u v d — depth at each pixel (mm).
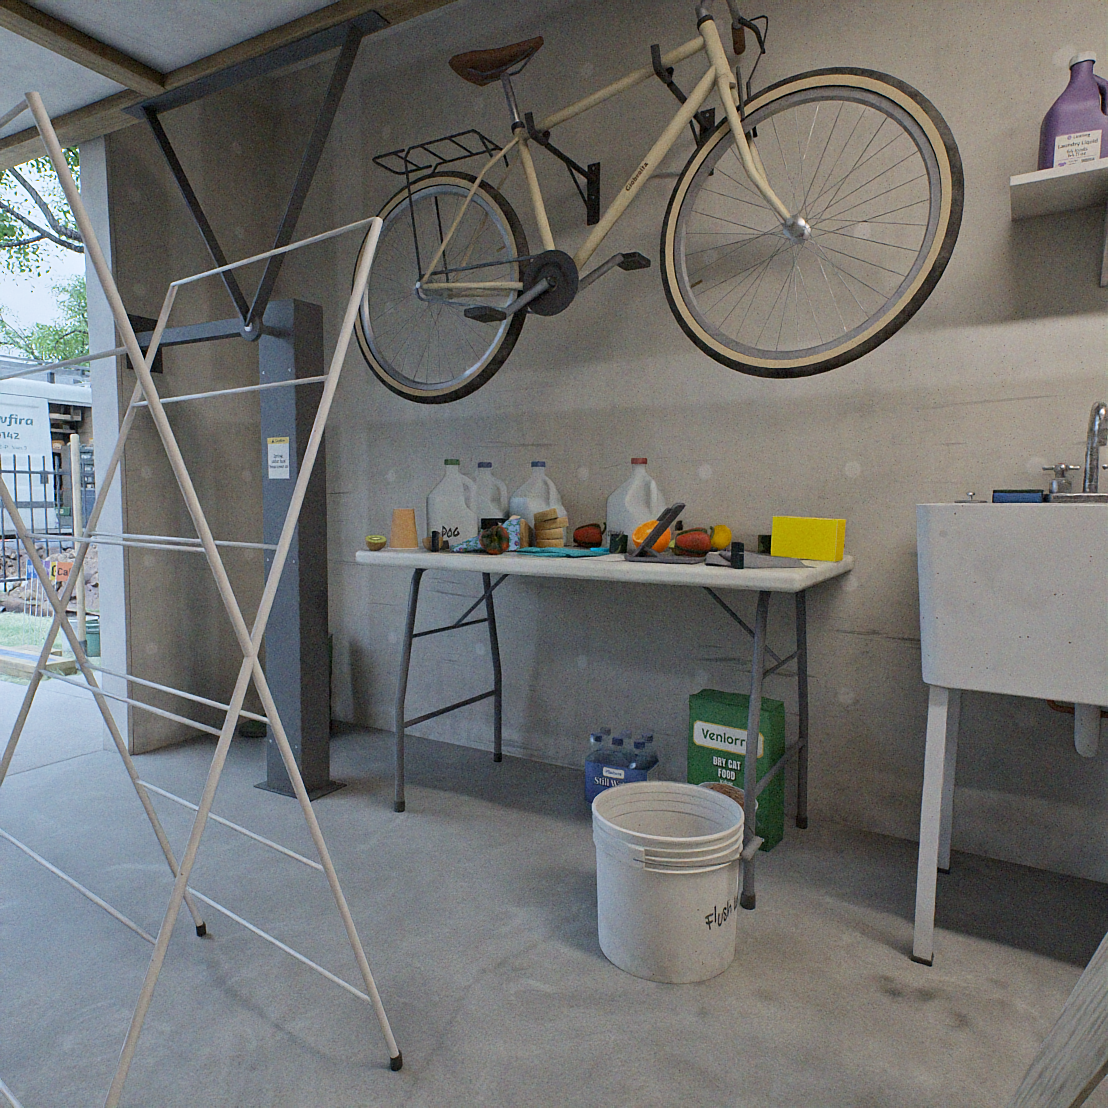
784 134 2157
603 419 2479
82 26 2066
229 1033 1339
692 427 2331
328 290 3049
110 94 2400
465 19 2659
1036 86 1870
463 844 2037
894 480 2061
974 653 1449
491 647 2625
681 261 1969
